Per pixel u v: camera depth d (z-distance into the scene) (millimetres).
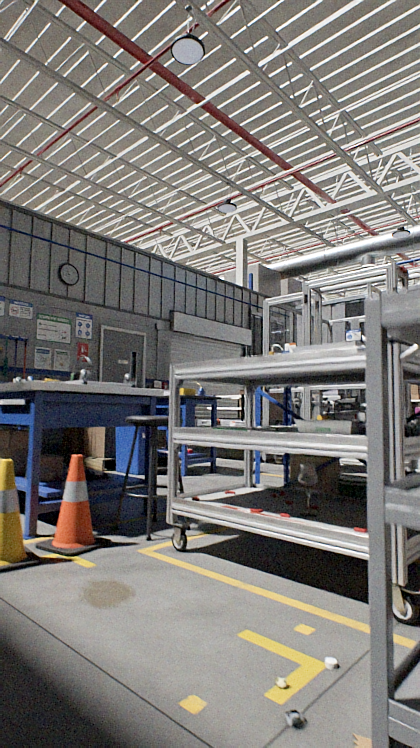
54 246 6722
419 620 1468
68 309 6812
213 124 7893
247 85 6946
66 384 2522
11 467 1999
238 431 1921
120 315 7530
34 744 898
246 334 9944
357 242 10458
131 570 1896
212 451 5131
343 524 1775
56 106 7485
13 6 5647
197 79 6836
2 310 6068
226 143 8312
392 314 742
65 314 6770
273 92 5924
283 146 8511
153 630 1375
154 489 2743
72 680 1113
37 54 6400
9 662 1189
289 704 1033
